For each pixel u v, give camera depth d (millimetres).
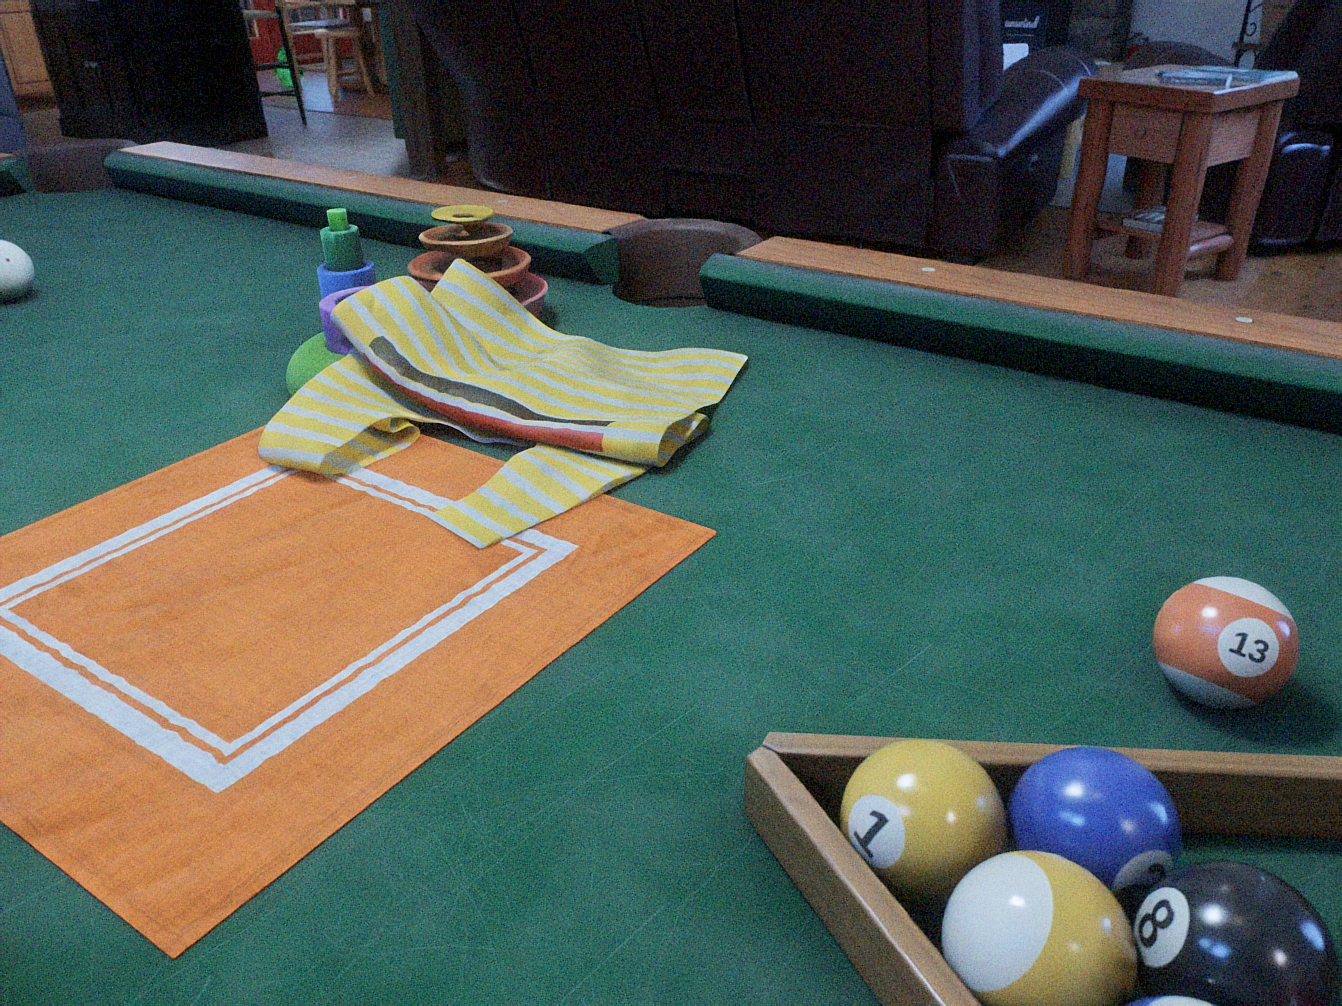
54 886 394
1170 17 6636
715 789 431
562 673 499
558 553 592
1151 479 657
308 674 500
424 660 508
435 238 896
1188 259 3306
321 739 460
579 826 415
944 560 580
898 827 351
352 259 856
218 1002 350
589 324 929
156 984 356
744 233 1015
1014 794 374
